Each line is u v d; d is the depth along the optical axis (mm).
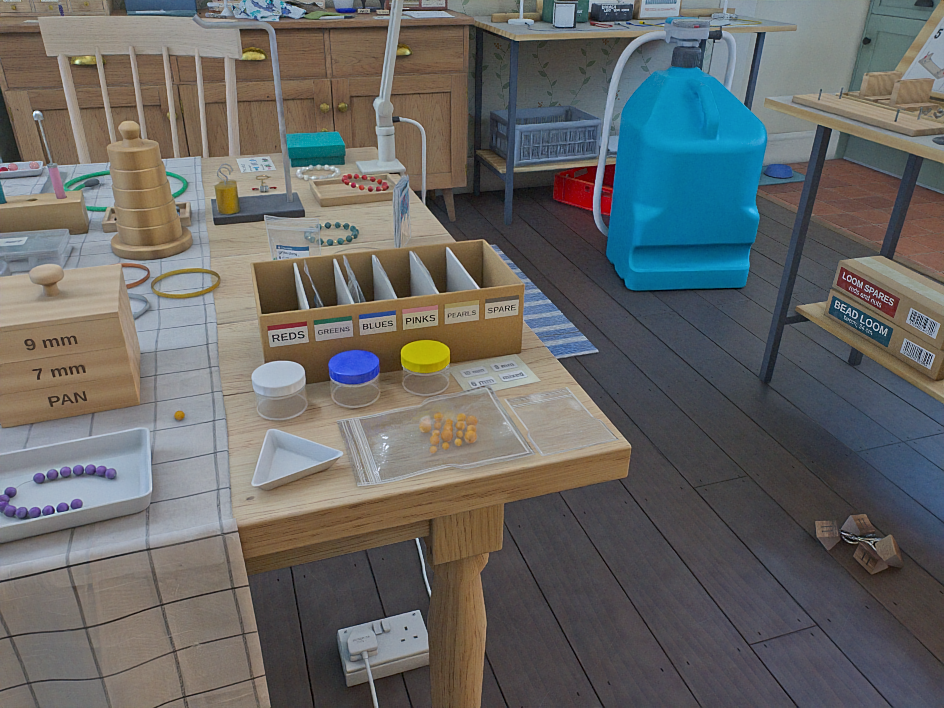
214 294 830
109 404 627
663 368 2186
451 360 705
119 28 1694
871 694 1269
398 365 691
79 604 495
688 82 2543
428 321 678
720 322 2444
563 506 1661
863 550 1517
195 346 725
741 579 1484
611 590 1454
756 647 1346
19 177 1179
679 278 2624
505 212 3187
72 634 504
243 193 1136
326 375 673
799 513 1654
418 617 1342
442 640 767
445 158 3040
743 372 2173
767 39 3731
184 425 612
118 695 535
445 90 2907
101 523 513
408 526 675
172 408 633
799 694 1266
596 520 1624
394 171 1232
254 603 1415
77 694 529
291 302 755
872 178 3864
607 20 3089
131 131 866
